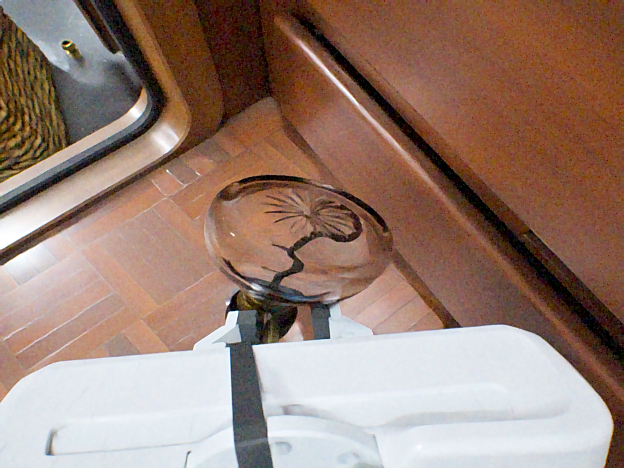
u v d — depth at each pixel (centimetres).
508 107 18.6
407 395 14.4
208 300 46.1
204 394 14.8
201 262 47.7
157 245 48.4
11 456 12.7
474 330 17.6
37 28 85.5
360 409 13.9
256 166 52.2
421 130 29.6
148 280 46.9
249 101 54.7
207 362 16.6
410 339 17.2
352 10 24.4
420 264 39.6
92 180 49.7
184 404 14.4
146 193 50.8
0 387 42.7
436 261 35.8
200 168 52.1
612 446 28.7
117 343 44.4
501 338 16.8
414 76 23.1
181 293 46.4
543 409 12.7
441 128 23.8
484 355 15.9
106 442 13.3
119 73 81.4
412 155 30.0
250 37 44.8
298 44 34.0
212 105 48.4
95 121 77.3
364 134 33.1
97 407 14.5
